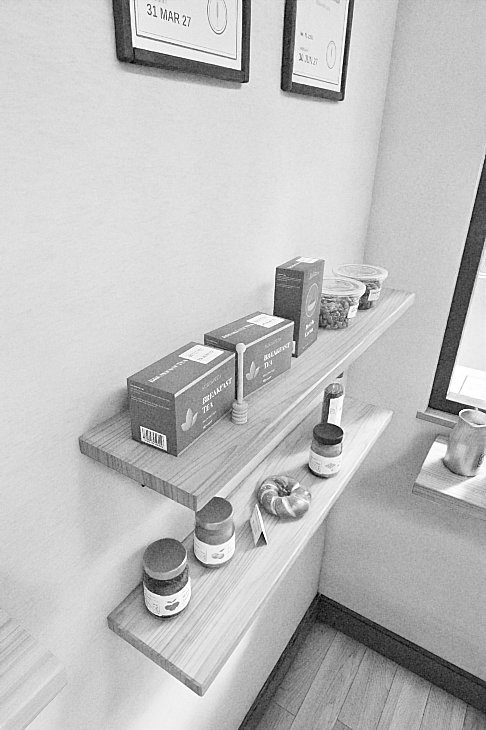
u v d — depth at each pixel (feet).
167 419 1.737
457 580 5.104
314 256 3.447
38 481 1.809
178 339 2.323
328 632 6.357
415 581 5.423
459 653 5.448
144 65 1.700
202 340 2.503
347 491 5.497
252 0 2.137
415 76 3.651
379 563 5.623
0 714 0.990
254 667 4.833
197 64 1.877
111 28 1.573
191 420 1.813
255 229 2.664
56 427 1.815
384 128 3.902
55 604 2.068
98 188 1.694
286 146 2.715
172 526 2.736
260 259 2.798
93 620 2.330
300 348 2.628
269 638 5.022
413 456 4.854
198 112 2.028
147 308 2.076
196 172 2.117
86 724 2.514
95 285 1.797
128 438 1.896
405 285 4.271
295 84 2.528
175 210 2.065
